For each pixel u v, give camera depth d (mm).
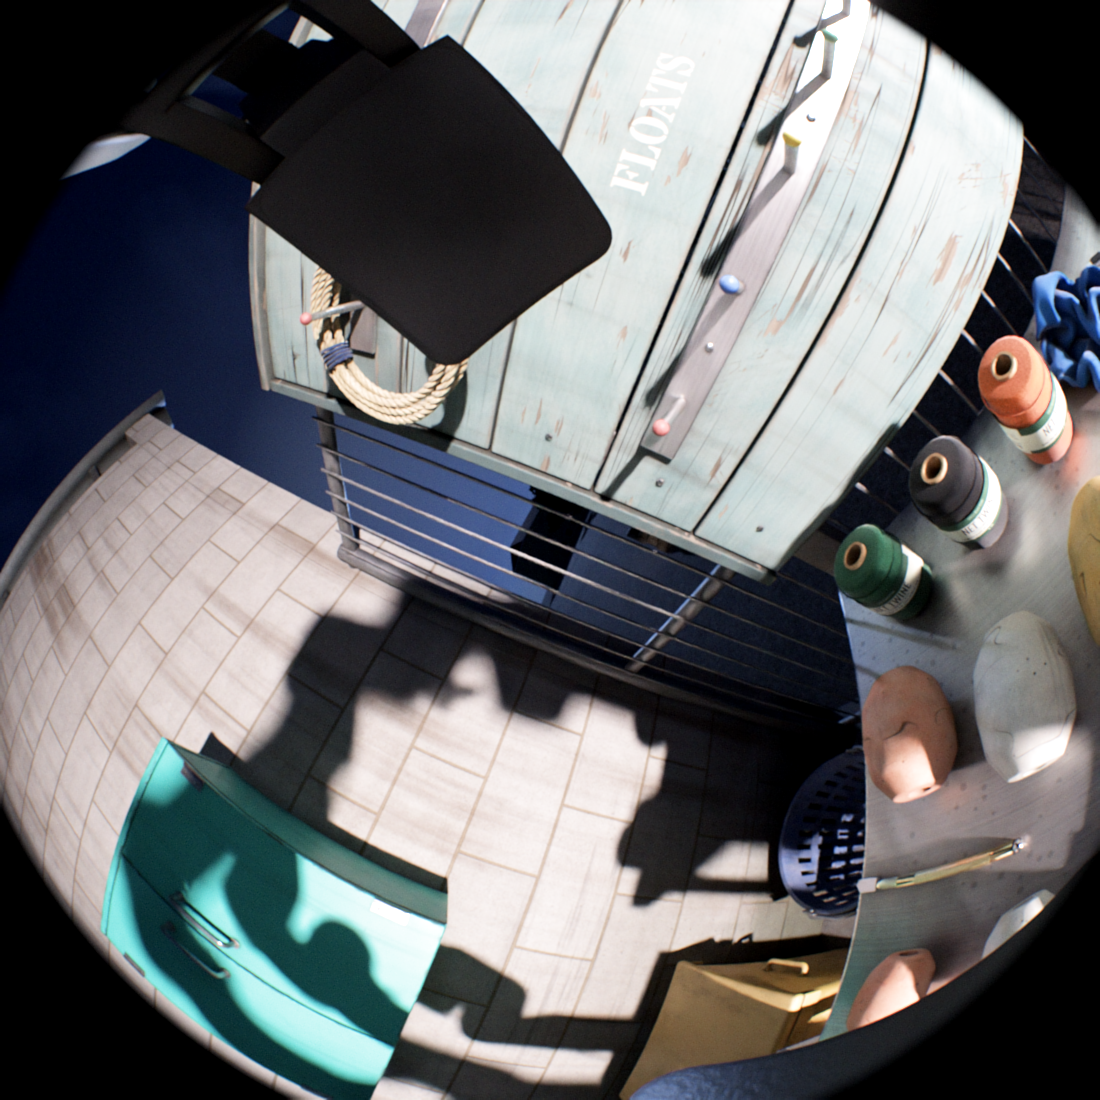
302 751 708
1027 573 154
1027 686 95
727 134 181
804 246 236
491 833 725
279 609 924
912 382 272
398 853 628
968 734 166
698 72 135
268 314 424
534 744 907
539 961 513
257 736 681
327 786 677
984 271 144
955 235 141
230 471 1175
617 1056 291
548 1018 387
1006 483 193
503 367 422
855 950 121
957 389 308
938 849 128
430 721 873
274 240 331
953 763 167
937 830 142
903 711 199
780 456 392
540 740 918
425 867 625
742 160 197
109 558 727
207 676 711
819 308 271
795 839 742
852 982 90
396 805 706
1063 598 107
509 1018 373
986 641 150
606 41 125
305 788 652
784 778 968
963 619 221
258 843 349
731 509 462
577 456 477
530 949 533
